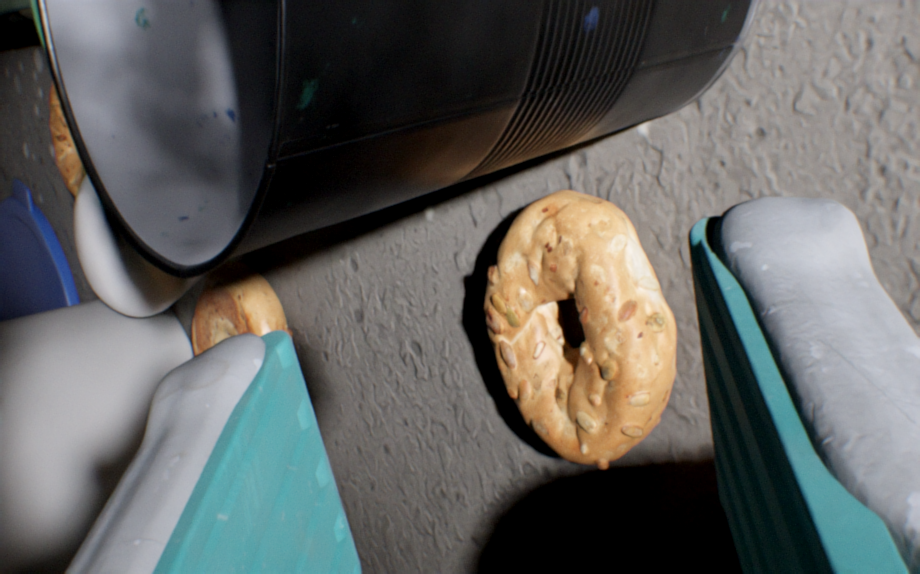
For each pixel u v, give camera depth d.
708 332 0.070
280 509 0.074
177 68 0.227
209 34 0.235
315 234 0.478
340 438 0.500
